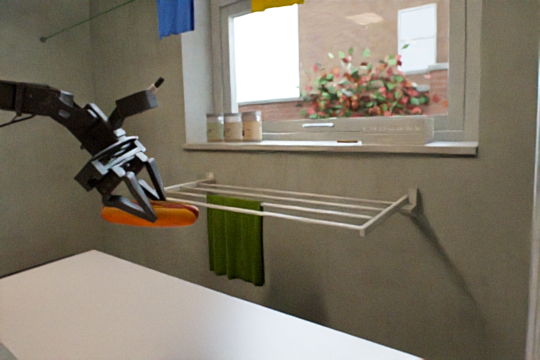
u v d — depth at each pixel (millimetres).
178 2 1195
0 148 1711
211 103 1765
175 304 710
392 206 915
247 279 1079
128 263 937
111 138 492
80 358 545
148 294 756
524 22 852
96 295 757
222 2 1686
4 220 1735
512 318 929
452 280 1011
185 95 1625
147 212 495
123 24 1849
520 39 861
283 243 1360
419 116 1221
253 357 538
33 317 671
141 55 1780
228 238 1087
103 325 638
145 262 1936
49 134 1896
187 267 1722
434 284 1042
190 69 1643
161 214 508
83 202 2064
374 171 1119
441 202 1009
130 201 496
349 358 528
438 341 1050
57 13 1902
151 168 547
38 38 1830
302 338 583
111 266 919
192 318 655
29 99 471
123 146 545
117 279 837
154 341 586
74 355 553
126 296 749
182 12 1180
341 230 1208
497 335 954
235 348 562
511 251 916
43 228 1887
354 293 1201
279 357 536
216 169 1537
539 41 838
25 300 741
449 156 985
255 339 584
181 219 510
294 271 1342
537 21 837
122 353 556
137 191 476
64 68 1946
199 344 575
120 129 511
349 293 1213
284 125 1559
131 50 1827
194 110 1674
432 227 1030
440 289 1033
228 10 1684
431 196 1024
